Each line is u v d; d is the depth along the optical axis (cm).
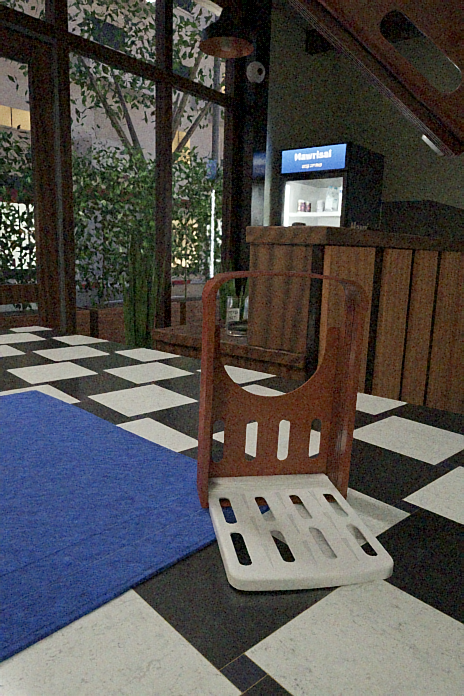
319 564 45.3
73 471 64.8
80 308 523.0
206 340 52.8
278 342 138.6
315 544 48.3
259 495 57.2
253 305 142.3
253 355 143.3
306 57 435.7
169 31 317.3
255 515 52.9
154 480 62.9
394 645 37.9
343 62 479.1
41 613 39.7
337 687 34.1
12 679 34.1
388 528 54.2
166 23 314.6
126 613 40.5
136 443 74.7
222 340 151.4
